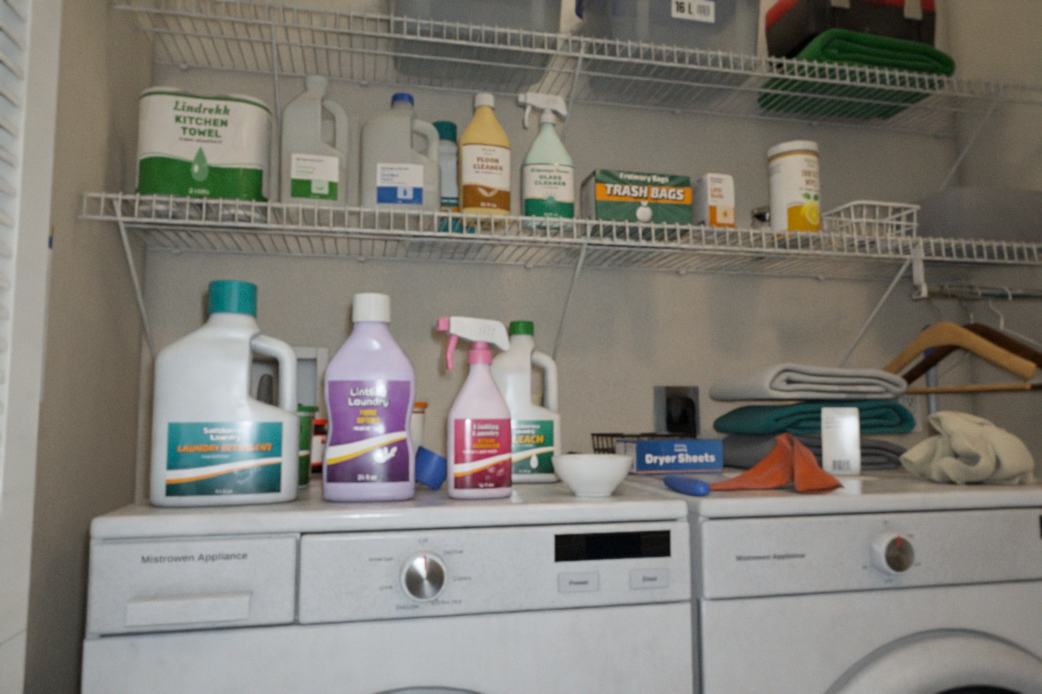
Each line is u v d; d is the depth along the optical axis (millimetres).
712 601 911
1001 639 996
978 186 1942
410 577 809
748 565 920
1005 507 1034
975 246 1573
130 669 767
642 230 1439
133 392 1477
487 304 1694
